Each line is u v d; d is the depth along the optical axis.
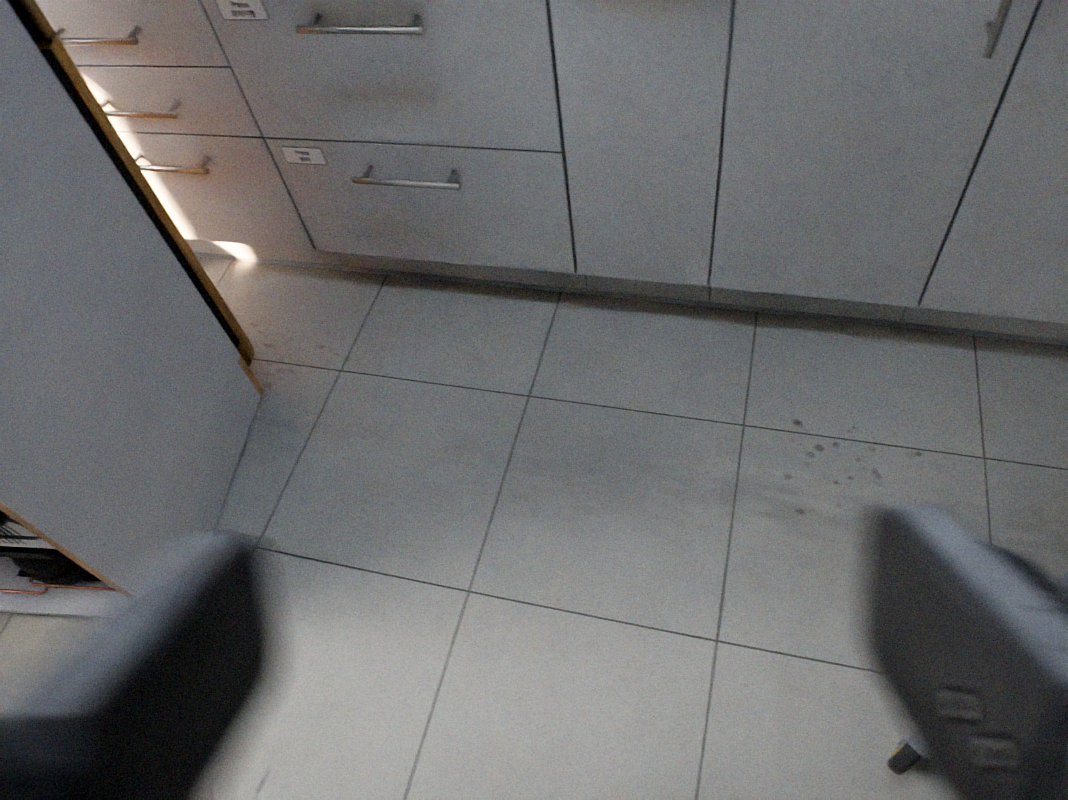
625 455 1.370
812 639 1.146
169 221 1.242
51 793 0.059
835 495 1.275
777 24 0.990
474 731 1.130
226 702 0.086
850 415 1.359
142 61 1.301
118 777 0.065
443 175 1.349
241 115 1.349
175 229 1.258
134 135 1.455
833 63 1.013
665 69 1.082
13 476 0.934
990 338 1.416
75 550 1.040
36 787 0.059
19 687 0.072
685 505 1.299
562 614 1.217
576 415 1.432
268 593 0.099
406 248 1.531
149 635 0.072
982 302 1.277
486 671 1.179
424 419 1.470
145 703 0.070
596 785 1.068
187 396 1.298
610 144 1.210
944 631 0.074
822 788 1.030
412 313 1.635
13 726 0.062
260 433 1.500
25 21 0.944
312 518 1.375
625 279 1.542
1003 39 0.931
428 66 1.174
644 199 1.283
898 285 1.294
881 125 1.068
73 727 0.062
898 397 1.368
